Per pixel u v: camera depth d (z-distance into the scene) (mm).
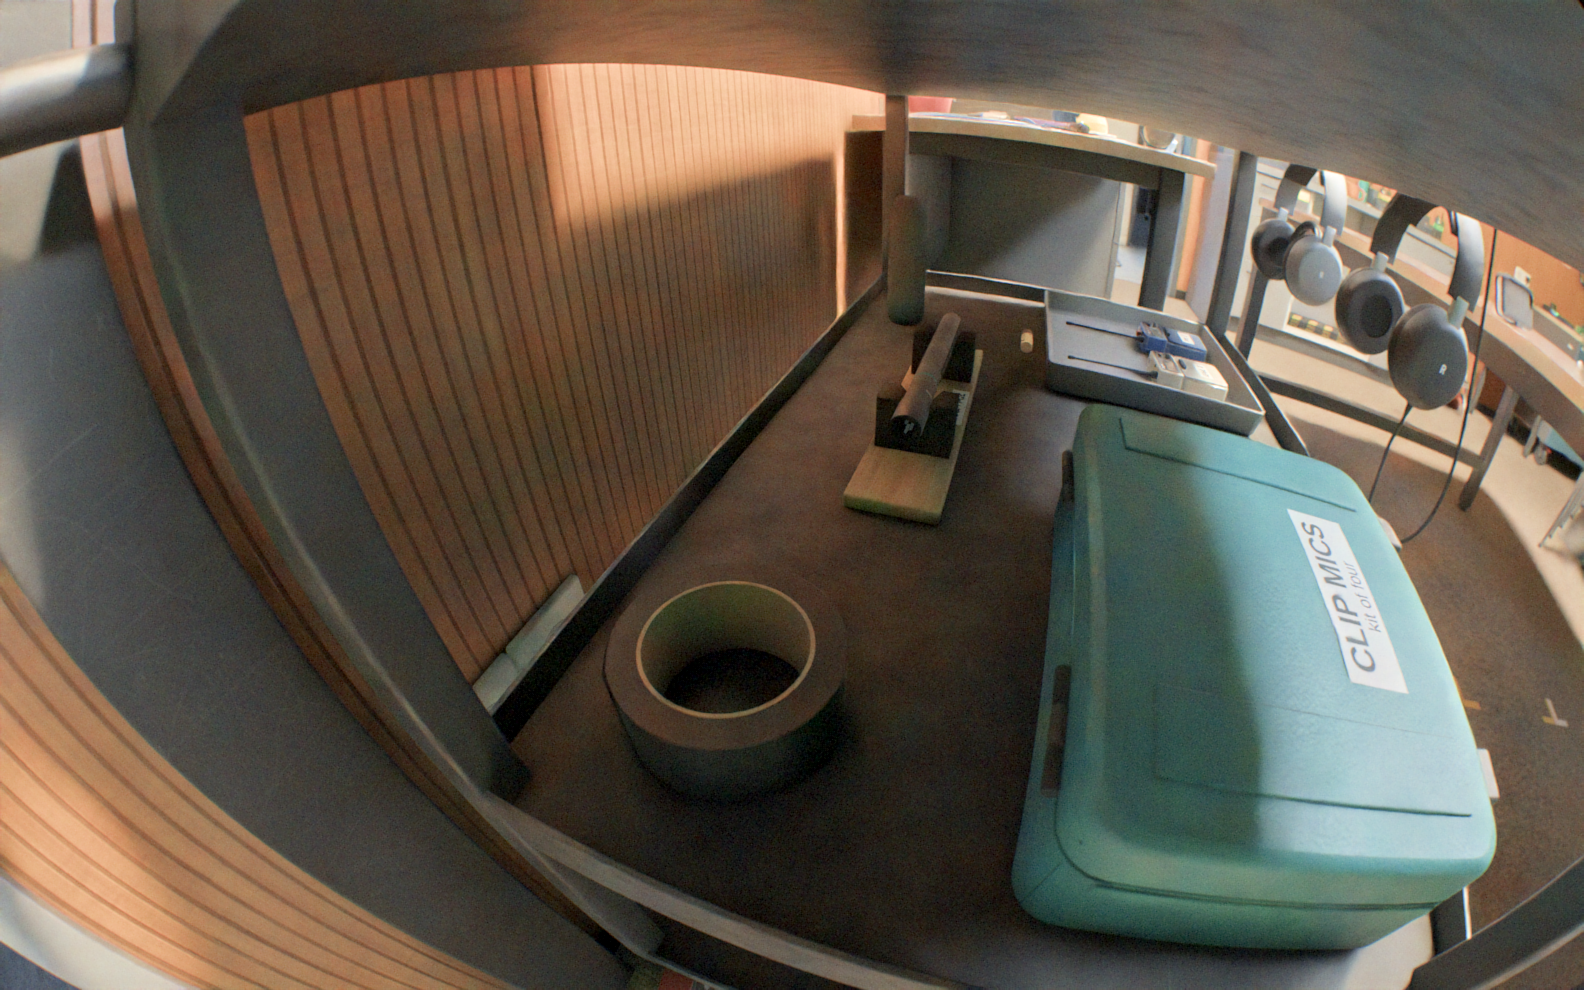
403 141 218
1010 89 412
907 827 242
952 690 299
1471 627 781
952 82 410
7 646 85
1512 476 1287
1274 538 232
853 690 304
